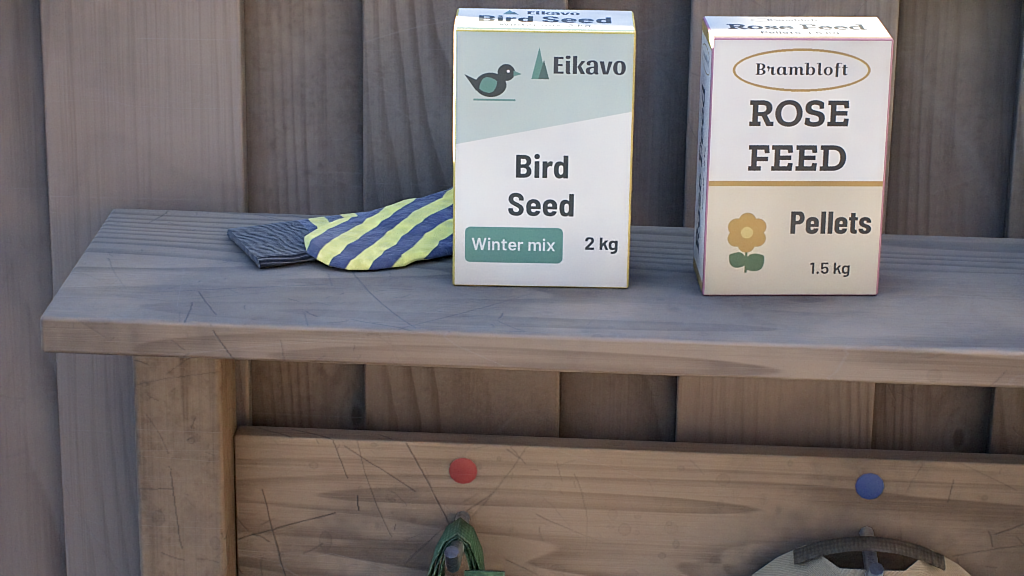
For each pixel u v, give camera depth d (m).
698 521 1.654
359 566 1.680
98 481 1.726
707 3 1.593
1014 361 1.416
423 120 1.629
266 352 1.443
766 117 1.456
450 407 1.692
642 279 1.515
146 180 1.654
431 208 1.577
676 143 1.643
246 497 1.669
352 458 1.655
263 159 1.664
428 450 1.650
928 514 1.643
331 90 1.645
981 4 1.601
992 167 1.634
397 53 1.616
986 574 1.654
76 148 1.650
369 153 1.639
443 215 1.571
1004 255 1.565
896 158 1.637
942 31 1.608
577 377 1.699
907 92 1.622
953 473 1.632
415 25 1.609
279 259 1.525
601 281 1.498
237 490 1.668
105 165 1.653
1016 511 1.638
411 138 1.634
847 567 1.658
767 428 1.683
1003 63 1.612
